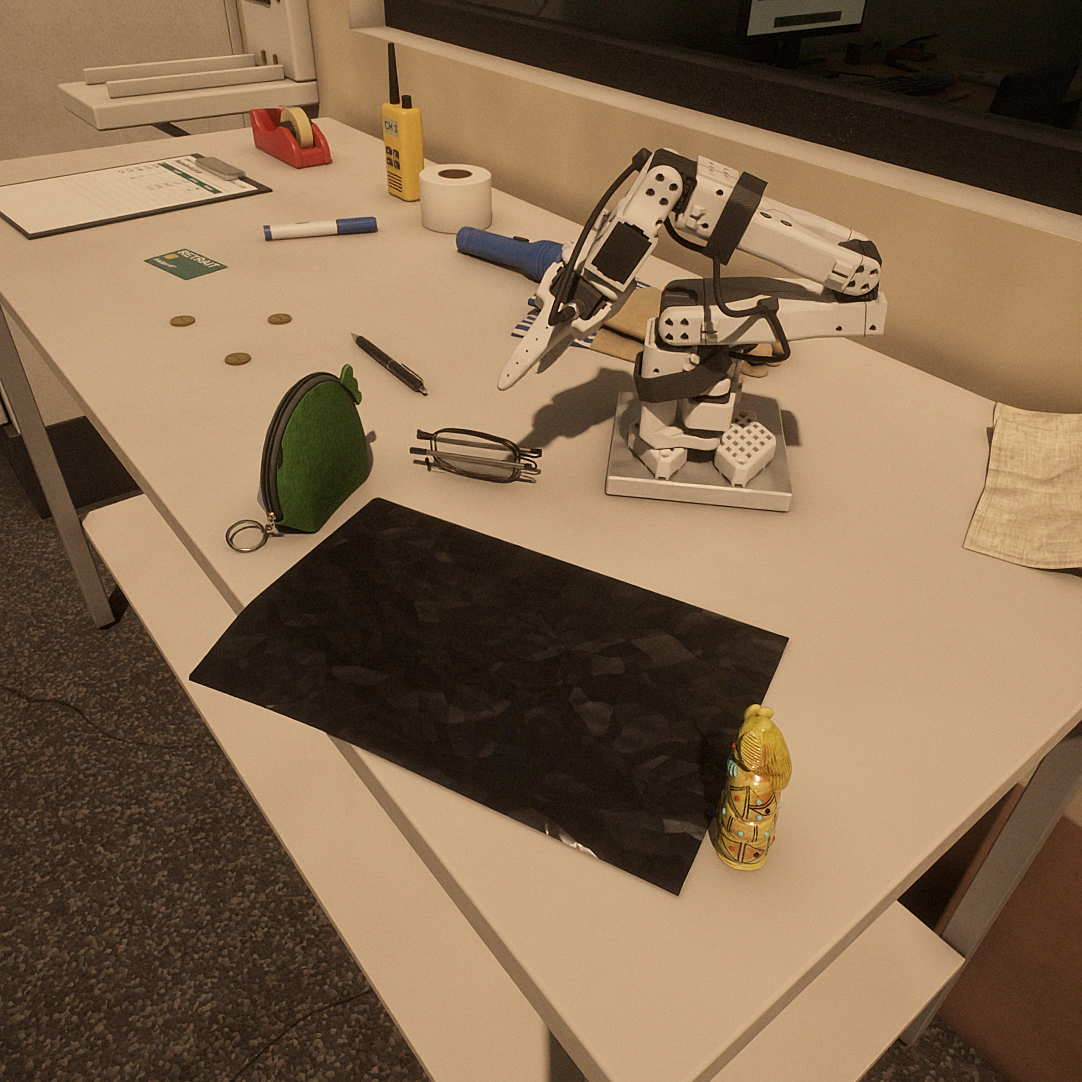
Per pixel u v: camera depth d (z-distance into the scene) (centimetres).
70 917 128.9
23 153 166.6
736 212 52.8
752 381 81.9
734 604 57.2
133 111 146.3
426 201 110.1
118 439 70.9
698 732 48.6
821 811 44.9
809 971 38.9
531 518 64.0
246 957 125.0
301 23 155.7
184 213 114.4
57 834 139.6
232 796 146.1
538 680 51.3
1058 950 101.1
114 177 124.2
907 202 83.1
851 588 58.8
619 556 60.8
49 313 89.2
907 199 83.0
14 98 161.6
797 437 74.1
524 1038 93.8
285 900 131.9
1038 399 80.2
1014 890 102.9
